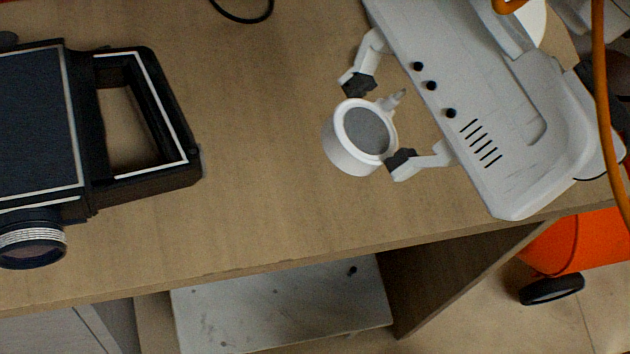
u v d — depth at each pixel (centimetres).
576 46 137.5
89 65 68.7
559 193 40.2
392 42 44.1
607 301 161.2
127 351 114.0
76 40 76.9
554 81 37.9
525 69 38.8
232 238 69.2
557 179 38.0
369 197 71.2
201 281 69.4
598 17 33.7
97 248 68.4
